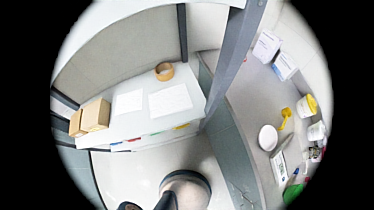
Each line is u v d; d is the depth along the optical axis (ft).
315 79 0.667
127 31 0.786
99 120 0.886
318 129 0.501
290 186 0.408
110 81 1.327
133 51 1.094
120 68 1.227
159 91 1.242
